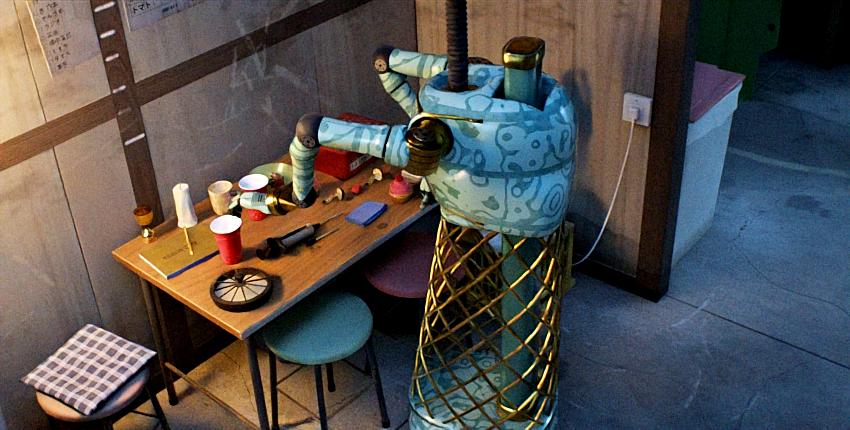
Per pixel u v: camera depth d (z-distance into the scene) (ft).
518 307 6.706
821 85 13.055
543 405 7.045
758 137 11.938
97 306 8.066
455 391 7.662
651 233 8.907
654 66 8.104
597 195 9.223
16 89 6.842
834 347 8.344
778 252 9.725
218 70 8.227
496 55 9.417
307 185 6.454
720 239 10.063
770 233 10.045
